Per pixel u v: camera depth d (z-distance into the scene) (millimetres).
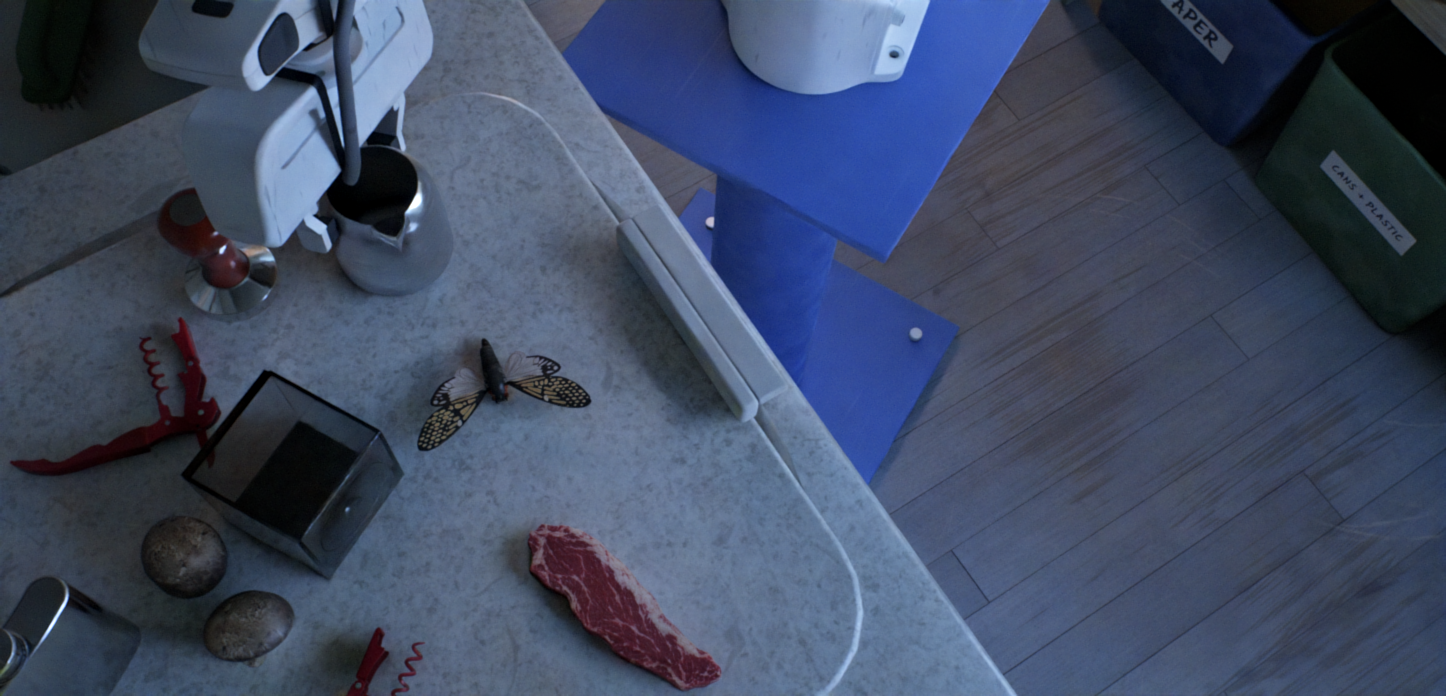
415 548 790
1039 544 1784
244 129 682
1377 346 1941
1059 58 2134
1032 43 2144
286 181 716
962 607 1741
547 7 2123
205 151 685
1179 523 1808
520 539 796
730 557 798
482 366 835
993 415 1861
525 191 899
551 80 946
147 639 760
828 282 1923
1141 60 2125
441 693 755
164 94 1365
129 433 798
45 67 1294
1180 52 2030
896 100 1135
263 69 652
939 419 1854
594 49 1141
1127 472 1835
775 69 1121
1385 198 1806
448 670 761
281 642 739
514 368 834
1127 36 2124
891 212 1087
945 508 1798
